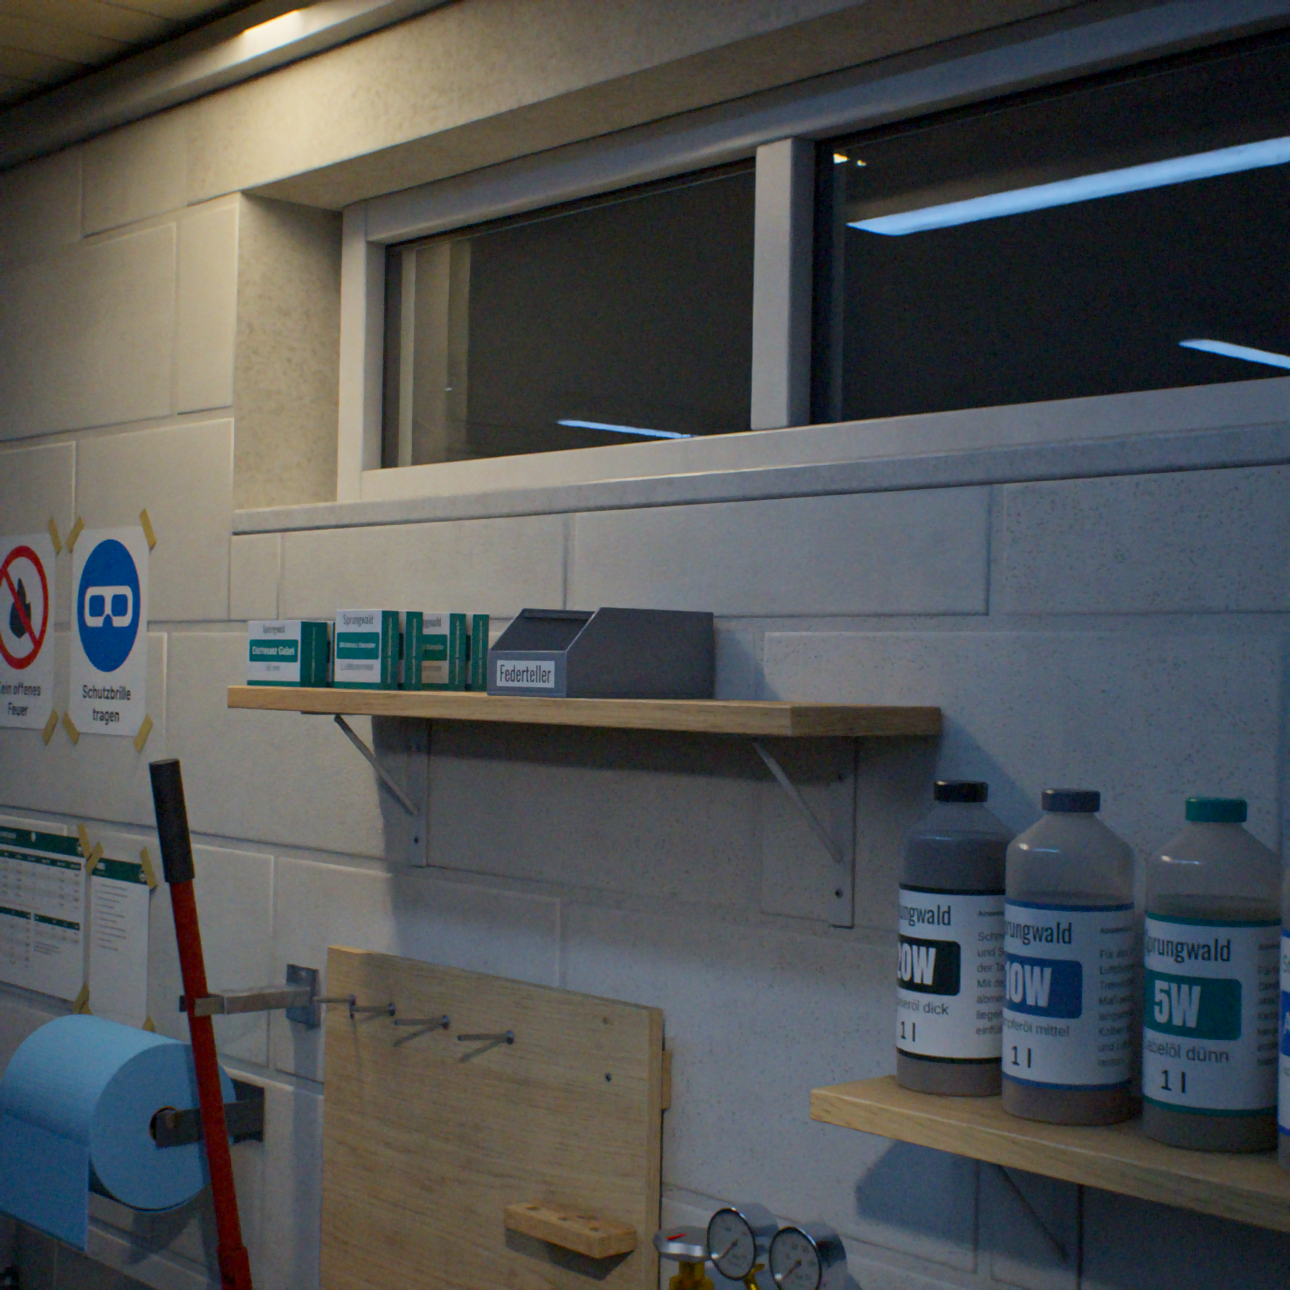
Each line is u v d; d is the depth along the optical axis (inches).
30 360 109.99
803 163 75.57
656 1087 70.57
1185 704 56.72
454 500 81.74
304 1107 88.73
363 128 87.09
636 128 81.60
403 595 84.18
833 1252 60.66
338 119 88.52
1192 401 62.45
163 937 98.06
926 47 70.61
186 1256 95.83
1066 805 54.54
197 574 96.51
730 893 69.72
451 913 81.29
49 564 107.69
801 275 75.52
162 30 96.55
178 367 98.28
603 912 74.56
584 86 76.50
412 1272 79.99
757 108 76.59
